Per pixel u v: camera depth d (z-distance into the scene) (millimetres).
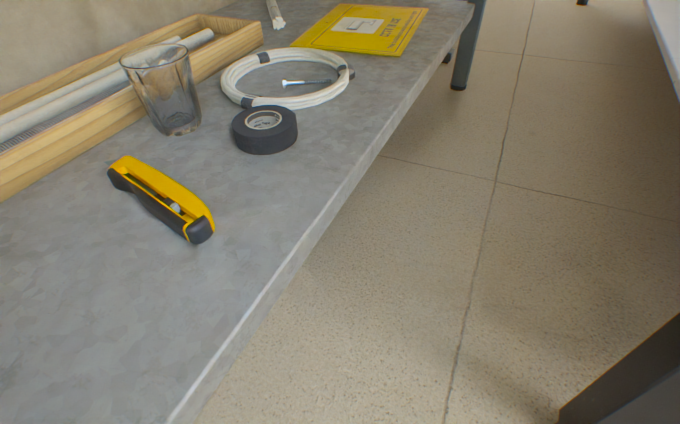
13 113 448
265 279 284
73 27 629
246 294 275
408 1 818
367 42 636
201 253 306
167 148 426
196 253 307
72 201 364
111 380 233
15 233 334
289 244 309
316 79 544
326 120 456
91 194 371
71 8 617
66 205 360
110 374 235
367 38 650
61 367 240
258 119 433
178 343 249
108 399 224
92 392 228
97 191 374
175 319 262
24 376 237
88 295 281
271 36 691
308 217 332
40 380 235
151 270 296
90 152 428
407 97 495
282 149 408
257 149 400
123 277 292
